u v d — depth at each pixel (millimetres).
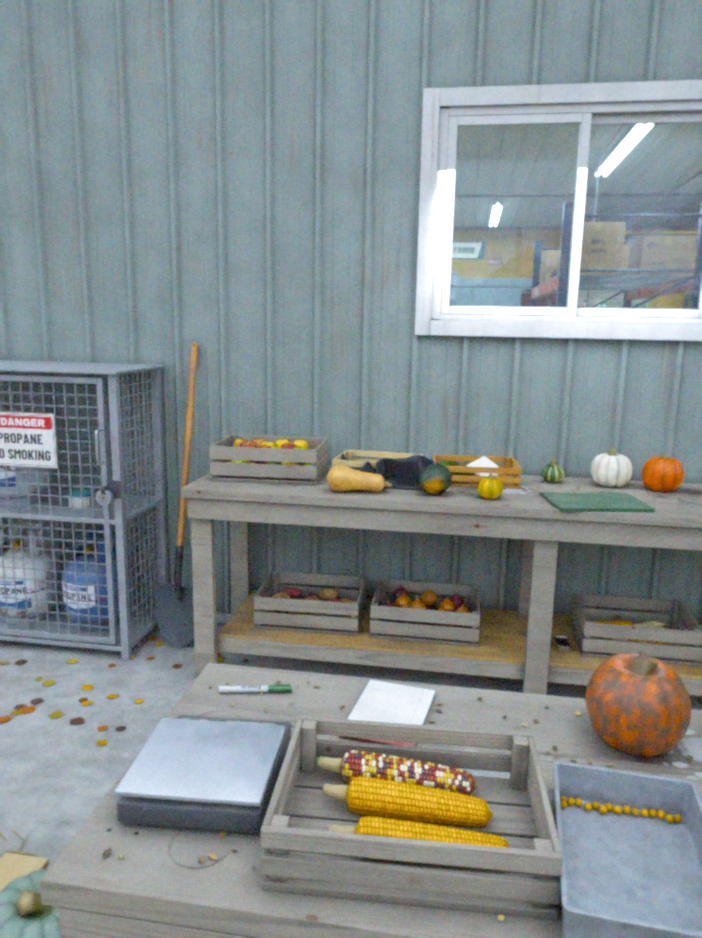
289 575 3439
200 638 3076
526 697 1365
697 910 869
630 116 2975
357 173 3174
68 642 3305
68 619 3289
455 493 2900
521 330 3153
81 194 3372
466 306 3197
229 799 974
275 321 3361
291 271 3304
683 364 3111
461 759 1099
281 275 3315
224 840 976
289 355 3382
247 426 3483
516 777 1071
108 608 3235
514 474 2990
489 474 2817
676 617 3164
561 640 3043
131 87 3258
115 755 2560
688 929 841
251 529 3585
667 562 3287
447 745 1205
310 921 850
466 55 3012
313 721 1109
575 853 959
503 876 854
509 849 845
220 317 3380
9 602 3406
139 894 883
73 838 975
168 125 3246
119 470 3091
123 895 886
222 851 956
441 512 2742
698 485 3127
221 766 1044
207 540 2981
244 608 3375
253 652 3091
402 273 3224
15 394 3589
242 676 1425
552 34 2945
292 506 2852
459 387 3280
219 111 3198
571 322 3137
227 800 973
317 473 3011
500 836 976
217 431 3513
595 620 3247
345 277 3270
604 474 3025
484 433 3307
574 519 2666
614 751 1197
